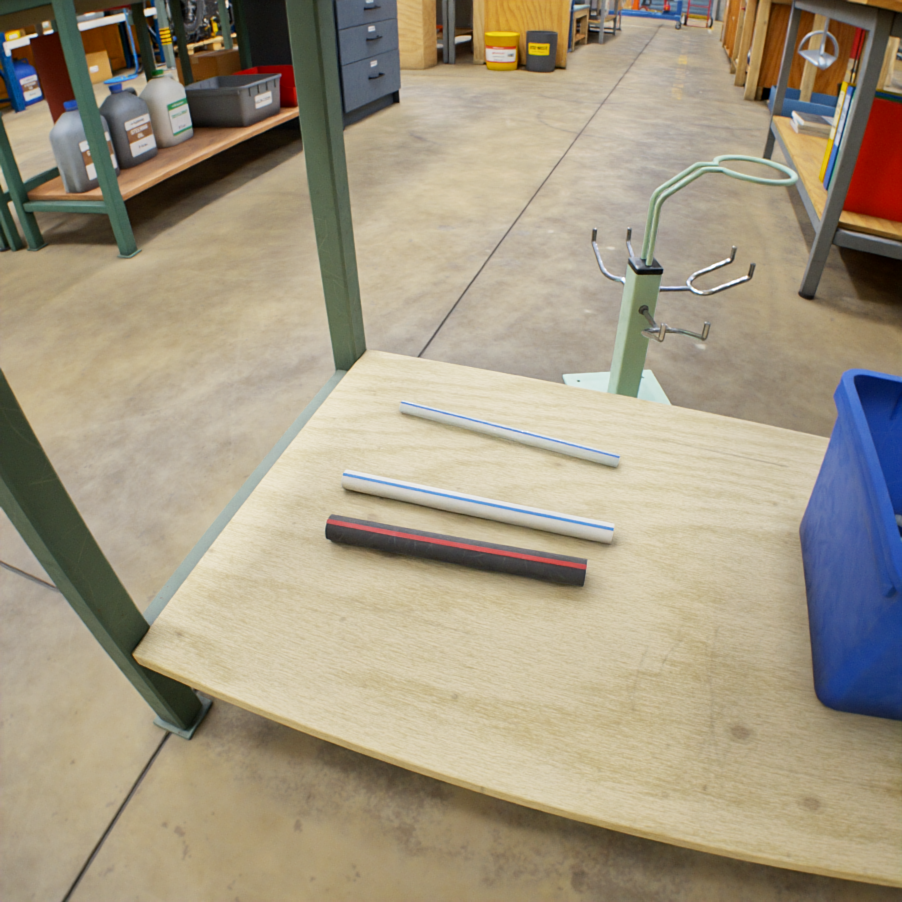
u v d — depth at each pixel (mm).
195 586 688
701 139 2933
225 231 2004
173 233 2020
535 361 1376
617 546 728
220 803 685
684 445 861
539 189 2262
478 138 2829
